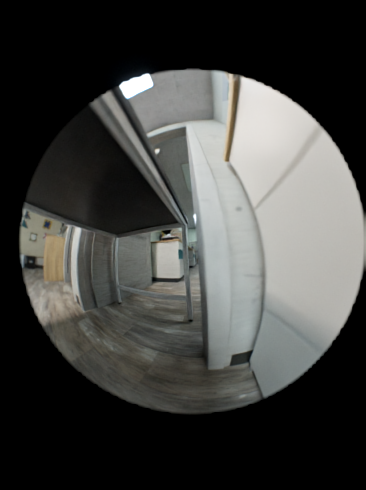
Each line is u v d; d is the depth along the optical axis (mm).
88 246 427
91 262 431
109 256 632
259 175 117
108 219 379
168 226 601
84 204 192
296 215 65
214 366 107
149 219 487
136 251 1074
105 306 425
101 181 147
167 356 168
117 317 356
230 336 147
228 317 155
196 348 223
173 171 1879
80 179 93
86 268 375
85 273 355
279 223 102
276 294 100
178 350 210
